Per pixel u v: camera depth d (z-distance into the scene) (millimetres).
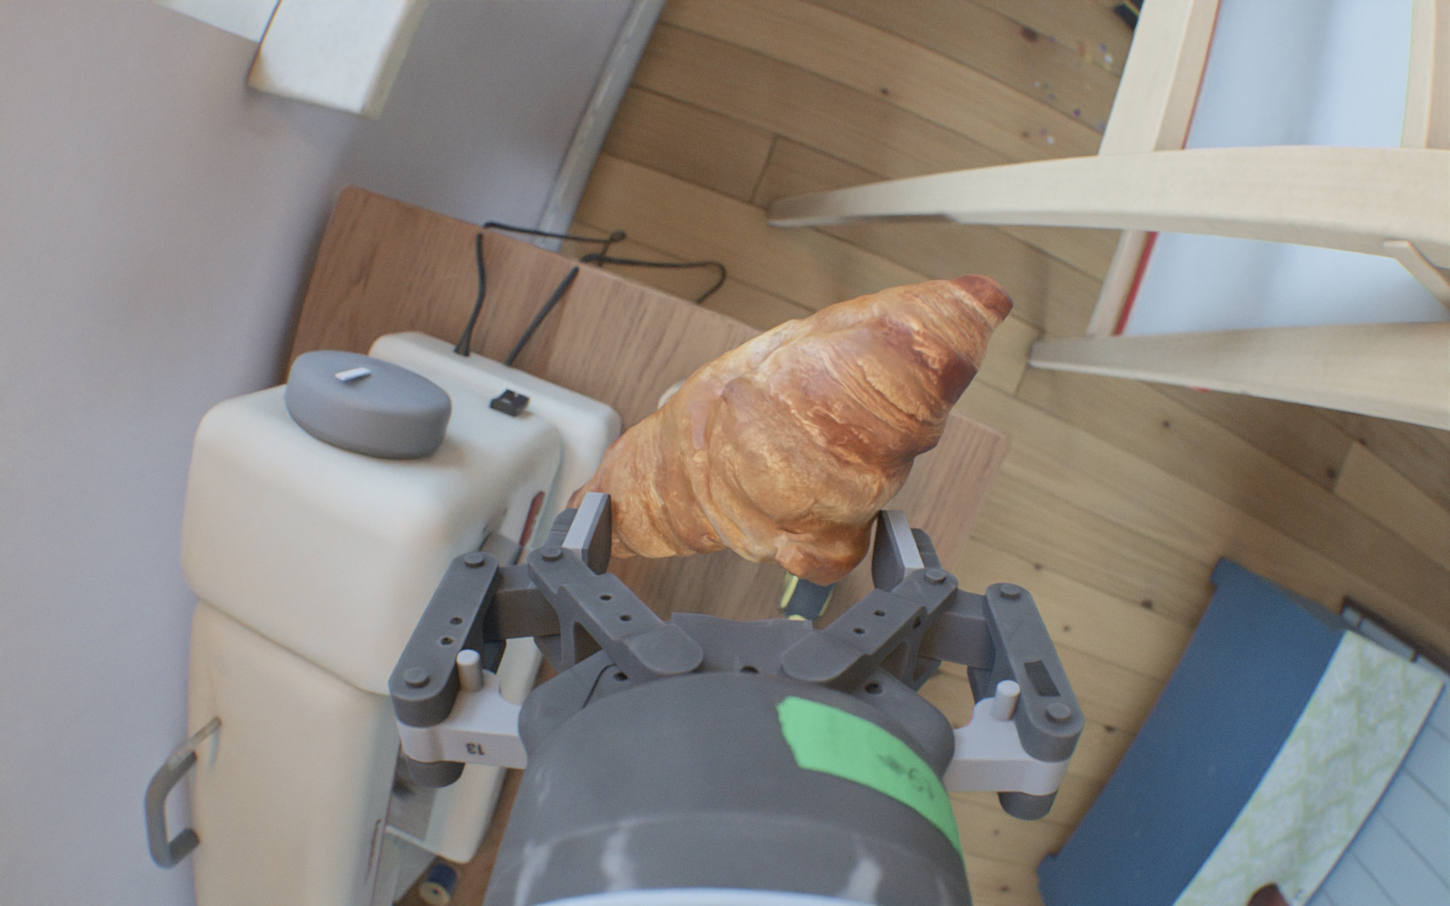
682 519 230
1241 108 514
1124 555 1321
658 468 230
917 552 211
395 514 280
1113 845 1245
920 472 555
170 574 502
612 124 1211
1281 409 1252
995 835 1451
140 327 384
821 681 145
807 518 213
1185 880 992
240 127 402
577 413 487
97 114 271
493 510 346
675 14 1167
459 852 556
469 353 510
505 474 364
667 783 96
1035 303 1241
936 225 1224
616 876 83
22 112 216
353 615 286
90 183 289
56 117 242
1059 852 1459
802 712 110
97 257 320
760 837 87
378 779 337
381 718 317
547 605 195
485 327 546
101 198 304
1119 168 344
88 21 229
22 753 328
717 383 219
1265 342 356
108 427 381
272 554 283
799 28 1165
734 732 104
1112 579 1331
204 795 314
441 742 147
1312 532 1296
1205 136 610
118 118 289
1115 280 808
